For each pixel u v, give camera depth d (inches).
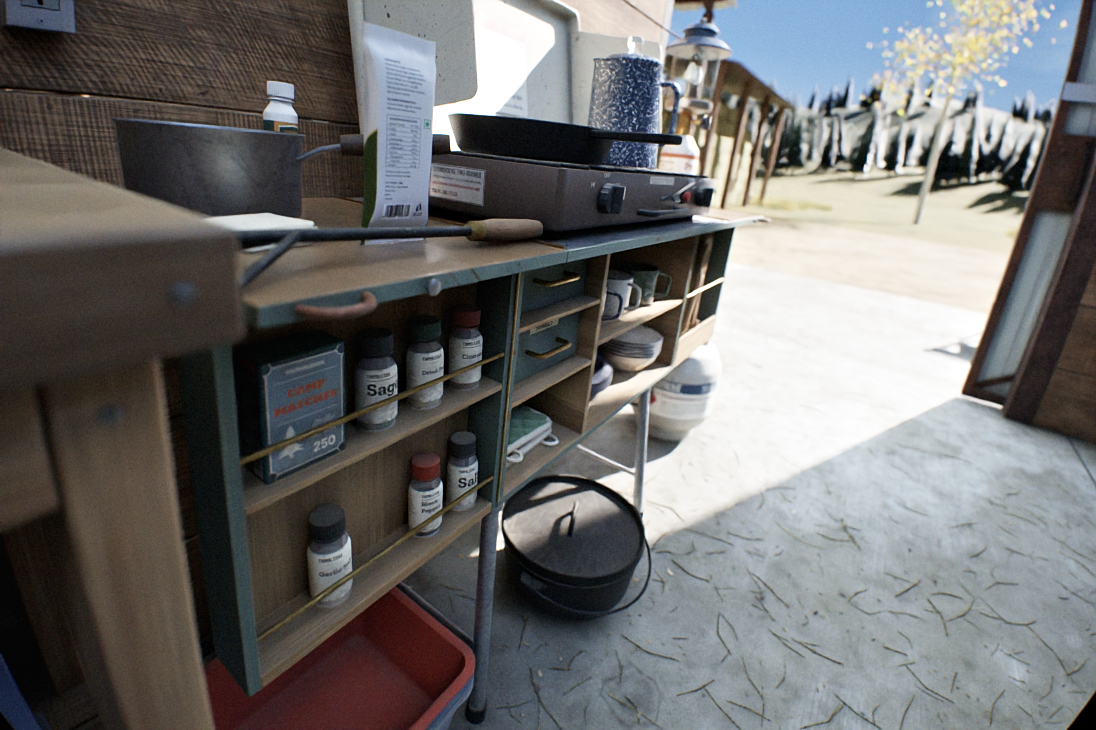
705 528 53.05
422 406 21.69
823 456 69.53
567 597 38.15
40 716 16.04
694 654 39.00
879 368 106.25
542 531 41.72
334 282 13.62
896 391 94.92
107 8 22.43
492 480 26.64
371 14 27.41
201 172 17.83
